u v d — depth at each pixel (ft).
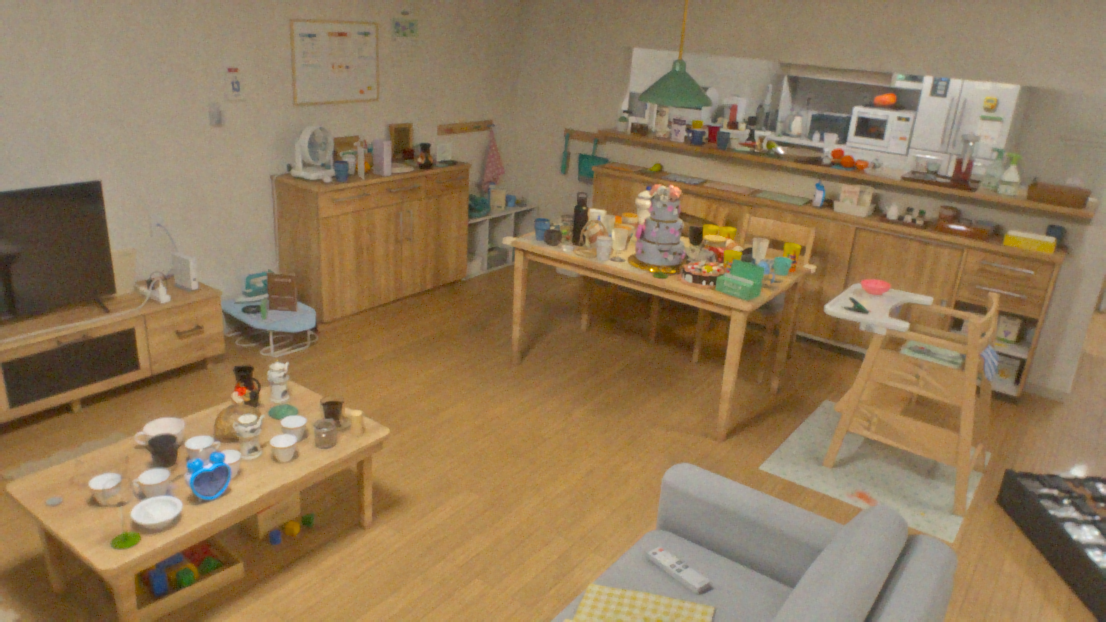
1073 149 20.371
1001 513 10.868
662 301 17.899
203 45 13.039
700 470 7.893
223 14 13.177
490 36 18.485
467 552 9.328
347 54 15.344
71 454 10.623
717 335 16.300
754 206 16.047
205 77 13.206
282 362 13.738
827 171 15.038
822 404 13.626
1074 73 13.115
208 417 9.235
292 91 14.609
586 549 9.531
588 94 18.627
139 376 12.126
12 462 10.404
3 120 11.025
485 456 11.334
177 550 7.364
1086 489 10.709
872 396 11.903
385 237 15.590
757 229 15.179
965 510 10.691
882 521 6.142
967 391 10.263
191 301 12.486
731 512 7.476
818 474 11.480
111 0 11.744
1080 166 20.374
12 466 10.320
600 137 18.665
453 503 10.220
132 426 11.442
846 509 10.703
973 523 10.598
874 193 15.430
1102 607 8.907
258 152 14.366
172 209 13.332
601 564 9.291
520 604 8.578
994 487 11.488
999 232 14.336
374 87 16.083
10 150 11.188
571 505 10.356
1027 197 13.436
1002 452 12.483
